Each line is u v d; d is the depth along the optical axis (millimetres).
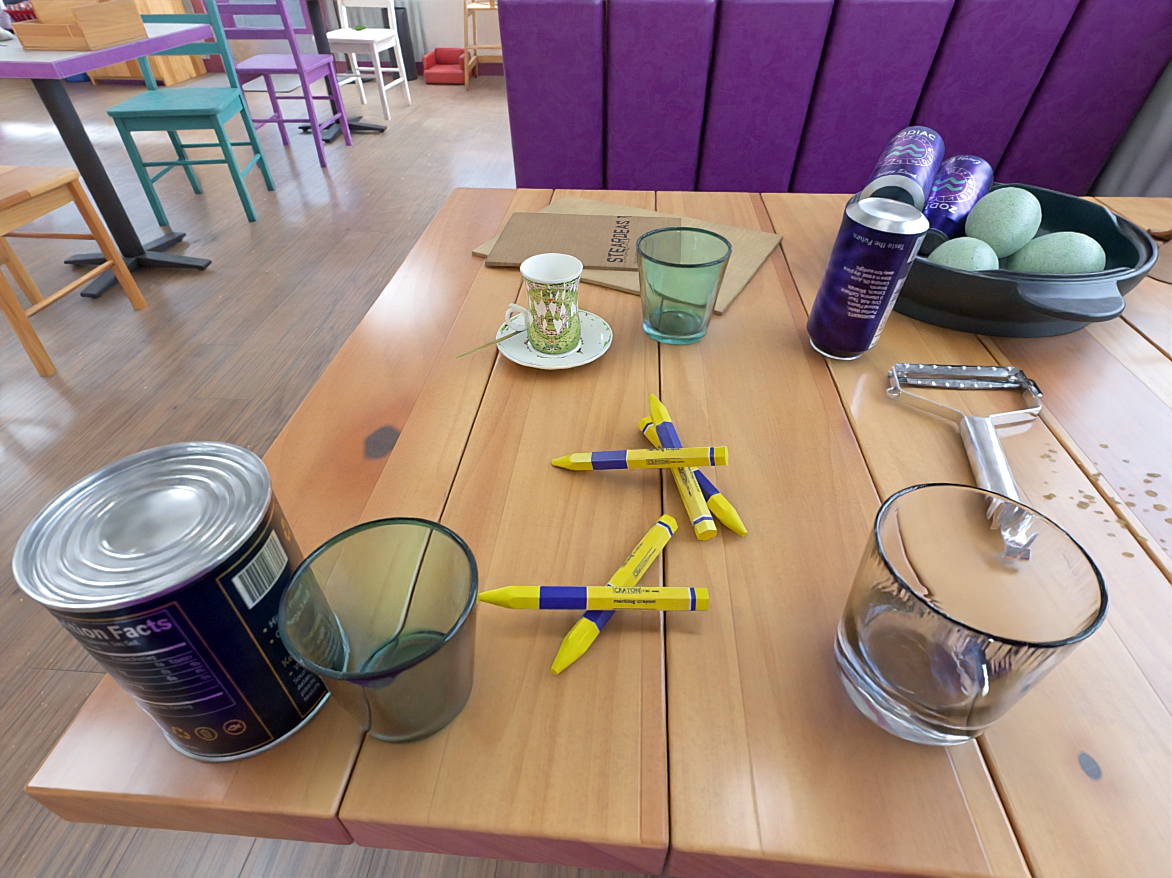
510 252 690
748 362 531
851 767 279
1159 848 255
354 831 275
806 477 422
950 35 1045
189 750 281
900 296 584
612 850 263
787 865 256
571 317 516
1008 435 454
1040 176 1198
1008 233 568
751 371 520
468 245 726
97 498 250
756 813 265
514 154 1254
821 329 519
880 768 279
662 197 843
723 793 271
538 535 384
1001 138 1152
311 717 296
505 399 493
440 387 507
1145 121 1129
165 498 251
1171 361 529
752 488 414
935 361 529
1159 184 1085
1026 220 567
